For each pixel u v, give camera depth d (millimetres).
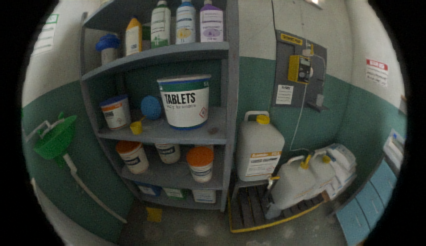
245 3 506
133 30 324
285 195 606
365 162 410
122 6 251
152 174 691
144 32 409
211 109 773
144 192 806
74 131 227
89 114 407
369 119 424
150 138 464
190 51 332
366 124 471
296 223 569
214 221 736
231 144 472
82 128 412
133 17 302
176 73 733
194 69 725
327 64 640
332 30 468
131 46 357
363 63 384
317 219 504
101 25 305
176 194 790
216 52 379
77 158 337
